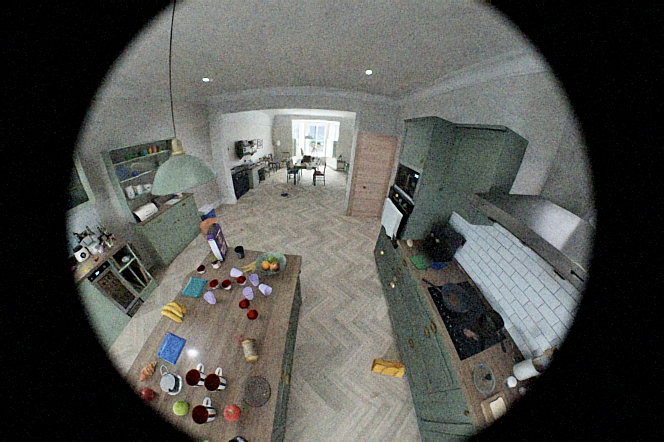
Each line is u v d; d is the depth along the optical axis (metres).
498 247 0.847
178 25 0.408
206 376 0.367
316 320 1.557
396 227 1.600
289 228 3.158
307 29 0.808
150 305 1.137
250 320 0.740
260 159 6.264
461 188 1.026
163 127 1.659
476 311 0.779
